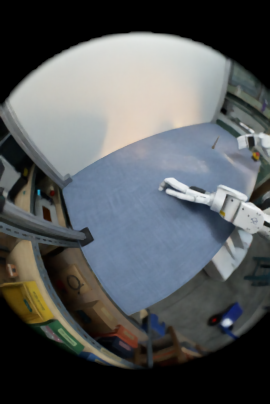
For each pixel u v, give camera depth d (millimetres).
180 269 291
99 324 295
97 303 355
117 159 506
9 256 162
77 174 485
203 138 588
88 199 418
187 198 274
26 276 147
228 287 646
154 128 549
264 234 155
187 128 644
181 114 535
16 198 351
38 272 174
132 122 442
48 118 193
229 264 507
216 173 450
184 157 497
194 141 564
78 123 297
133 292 264
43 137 234
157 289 266
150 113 441
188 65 174
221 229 335
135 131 502
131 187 431
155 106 411
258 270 600
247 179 432
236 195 221
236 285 623
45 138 244
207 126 693
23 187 380
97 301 376
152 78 249
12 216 82
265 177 582
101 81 189
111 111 335
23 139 152
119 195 418
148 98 352
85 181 460
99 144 447
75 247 548
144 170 466
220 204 262
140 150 527
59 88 123
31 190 384
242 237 555
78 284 440
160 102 398
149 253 323
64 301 350
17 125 96
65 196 433
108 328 249
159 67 192
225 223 343
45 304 111
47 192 735
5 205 66
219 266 517
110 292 263
